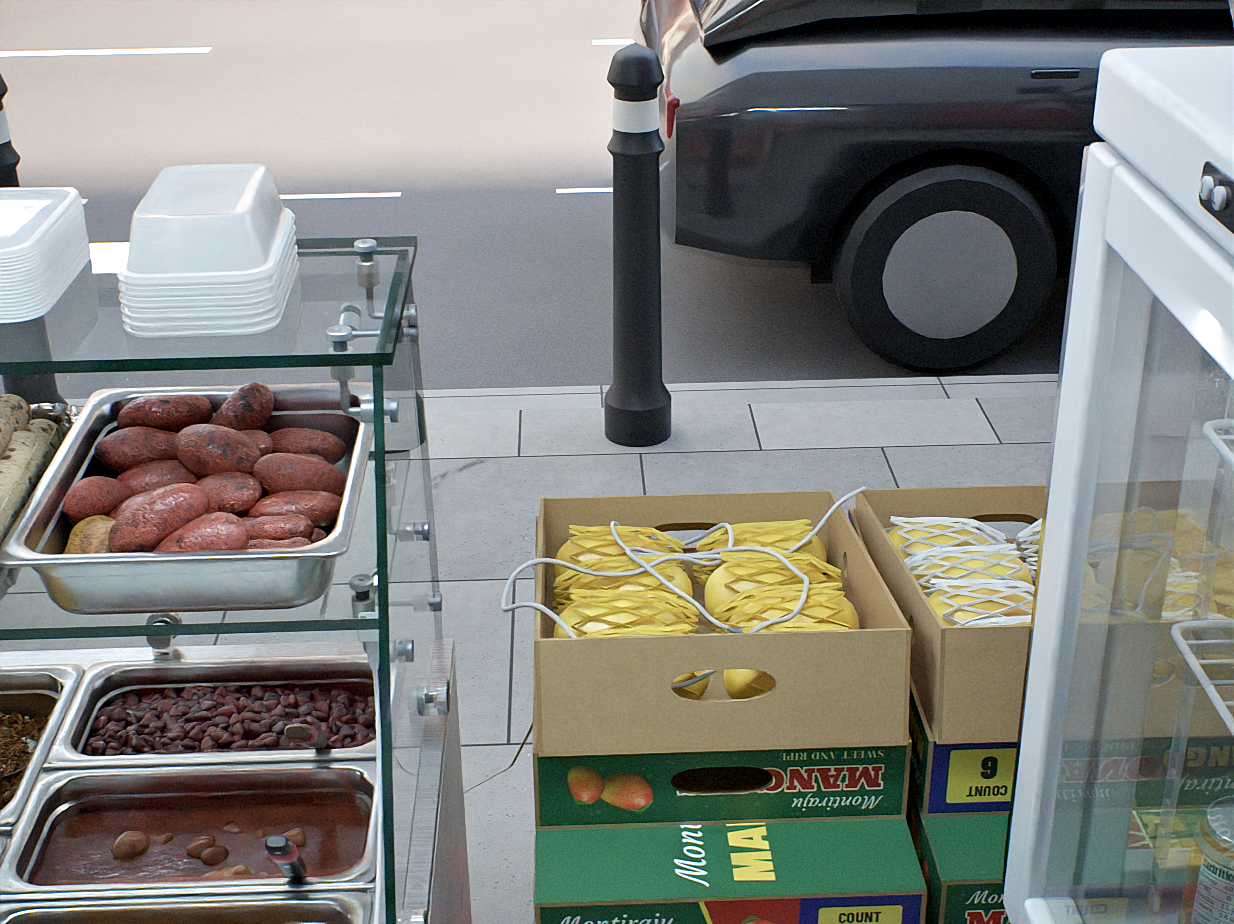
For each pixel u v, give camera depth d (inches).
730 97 179.43
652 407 163.79
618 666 52.82
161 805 61.60
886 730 53.70
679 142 182.01
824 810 55.28
